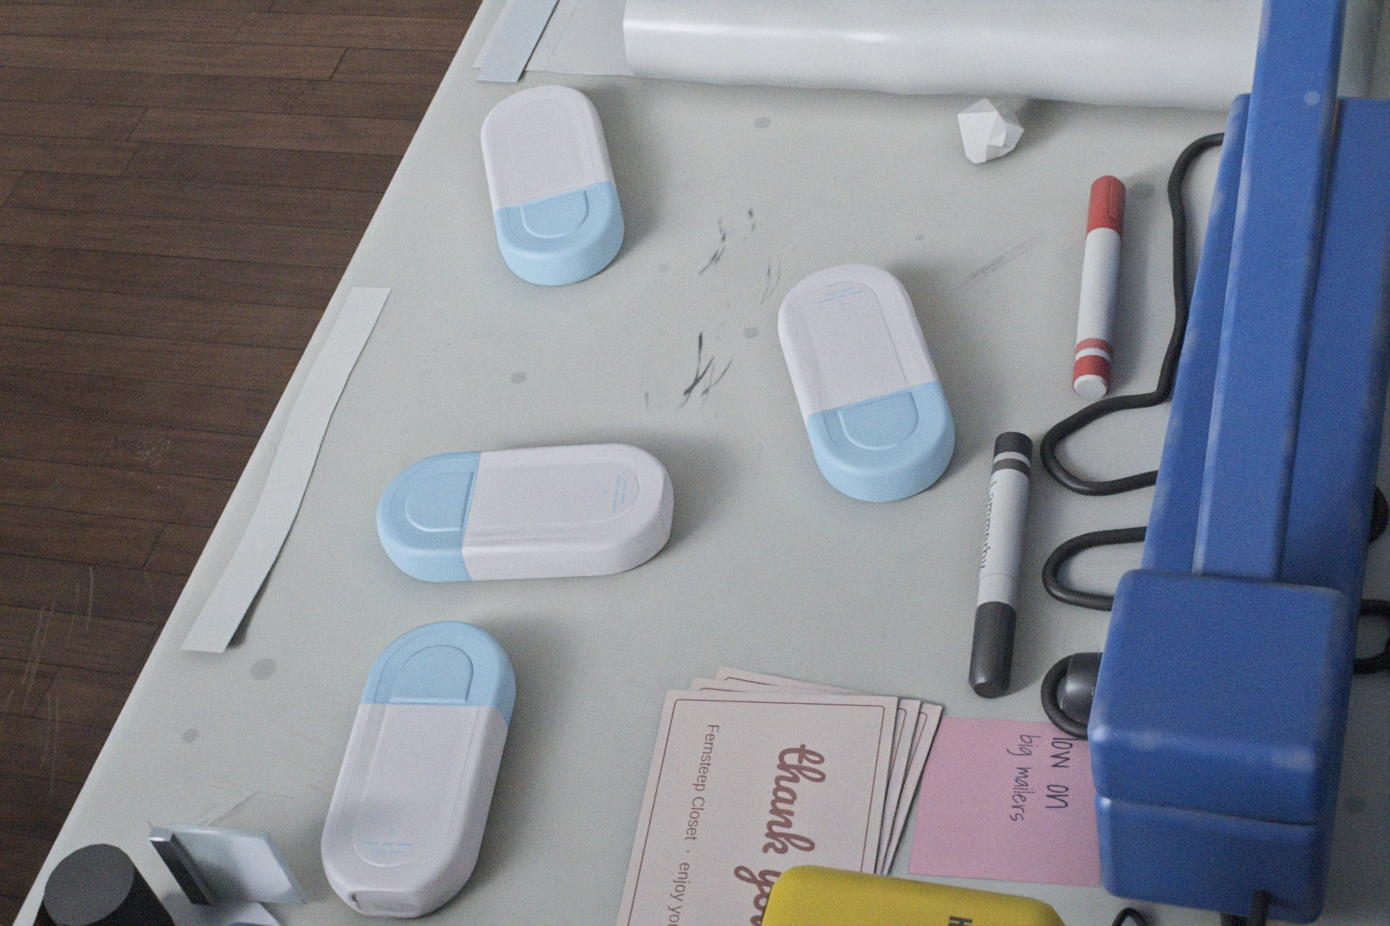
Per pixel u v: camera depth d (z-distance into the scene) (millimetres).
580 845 954
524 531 1042
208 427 2231
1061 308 1104
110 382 2298
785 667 995
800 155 1210
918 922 713
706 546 1047
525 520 1046
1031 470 1042
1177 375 972
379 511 1067
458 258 1206
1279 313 866
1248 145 890
